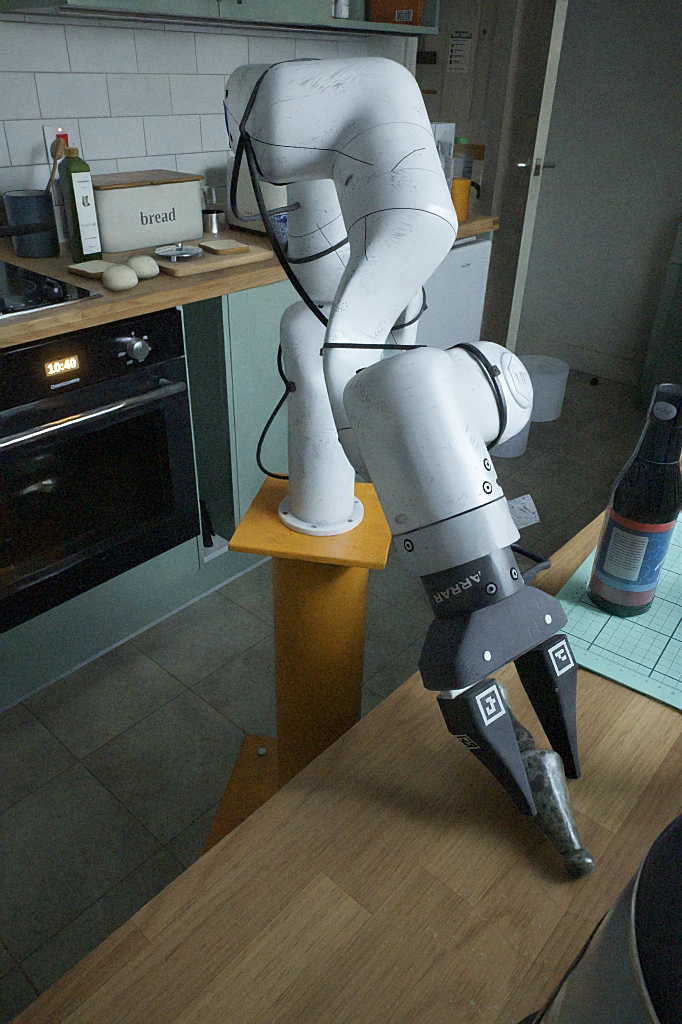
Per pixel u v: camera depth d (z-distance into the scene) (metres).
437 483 0.429
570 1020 0.228
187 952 0.395
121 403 1.503
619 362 3.647
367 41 2.523
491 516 0.433
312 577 1.054
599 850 0.452
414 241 0.541
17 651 1.630
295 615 1.102
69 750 1.645
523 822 0.468
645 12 3.034
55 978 1.234
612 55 3.174
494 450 2.938
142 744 1.663
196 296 1.619
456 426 0.434
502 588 0.438
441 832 0.460
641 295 3.470
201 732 1.696
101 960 0.391
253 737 1.669
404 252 0.545
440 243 0.556
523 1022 0.349
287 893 0.425
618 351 3.645
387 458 0.439
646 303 3.468
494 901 0.423
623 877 0.437
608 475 2.822
